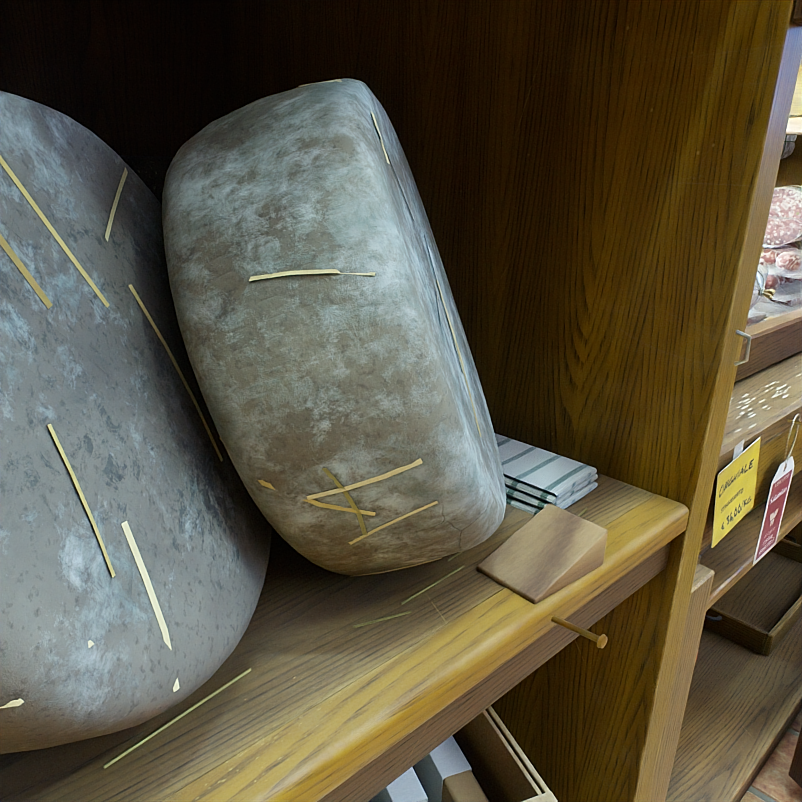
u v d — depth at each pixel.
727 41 0.379
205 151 0.269
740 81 0.378
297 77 0.644
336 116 0.255
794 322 0.754
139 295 0.264
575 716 0.560
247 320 0.242
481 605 0.341
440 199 0.550
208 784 0.239
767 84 0.369
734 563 0.696
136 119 0.678
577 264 0.474
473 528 0.299
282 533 0.279
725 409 0.445
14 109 0.223
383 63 0.563
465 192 0.530
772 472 0.636
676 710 0.553
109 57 0.647
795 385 0.683
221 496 0.280
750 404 0.622
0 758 0.247
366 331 0.237
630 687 0.515
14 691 0.166
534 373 0.519
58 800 0.232
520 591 0.349
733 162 0.389
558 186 0.472
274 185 0.247
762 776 0.963
